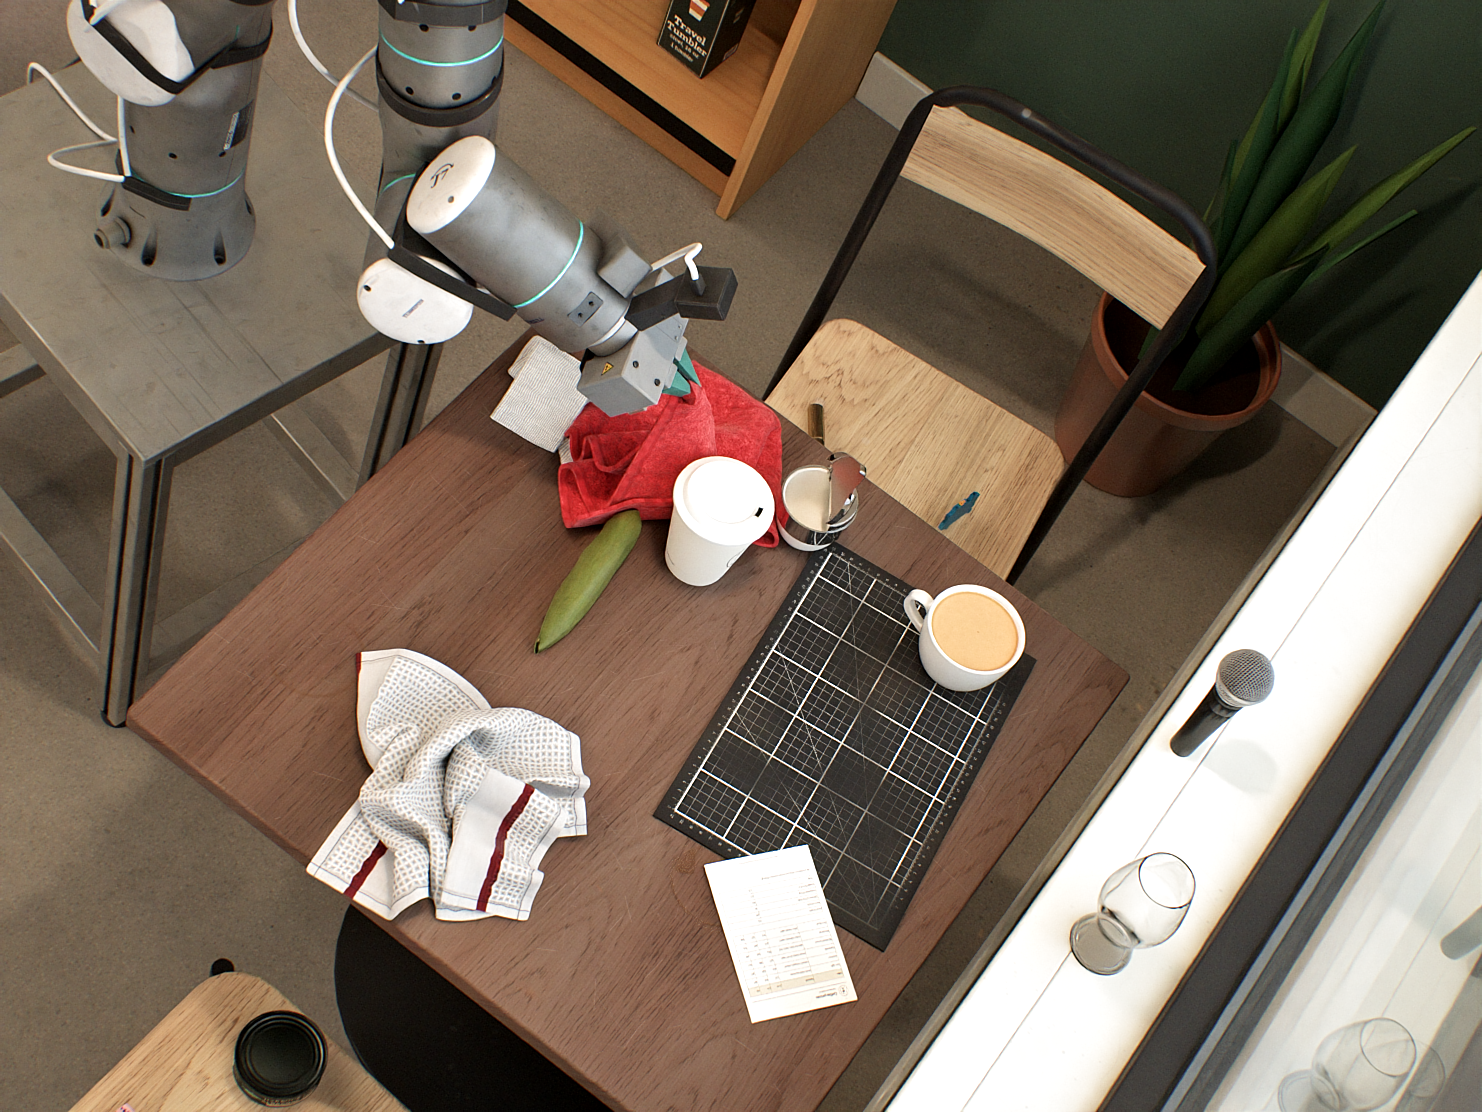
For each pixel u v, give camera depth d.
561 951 2.160
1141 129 3.493
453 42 2.065
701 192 3.591
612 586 2.355
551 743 2.242
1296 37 2.969
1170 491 3.543
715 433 2.427
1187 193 3.522
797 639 2.375
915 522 2.483
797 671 2.358
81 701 2.957
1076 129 3.562
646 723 2.292
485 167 2.078
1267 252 3.243
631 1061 2.127
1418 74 3.172
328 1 3.586
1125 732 3.320
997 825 2.335
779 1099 2.145
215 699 2.192
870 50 3.651
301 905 2.903
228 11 2.127
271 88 2.701
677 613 2.359
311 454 3.045
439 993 2.875
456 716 2.194
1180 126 3.449
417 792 2.163
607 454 2.370
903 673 2.387
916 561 2.460
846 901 2.251
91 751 2.929
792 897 2.238
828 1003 2.198
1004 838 2.330
